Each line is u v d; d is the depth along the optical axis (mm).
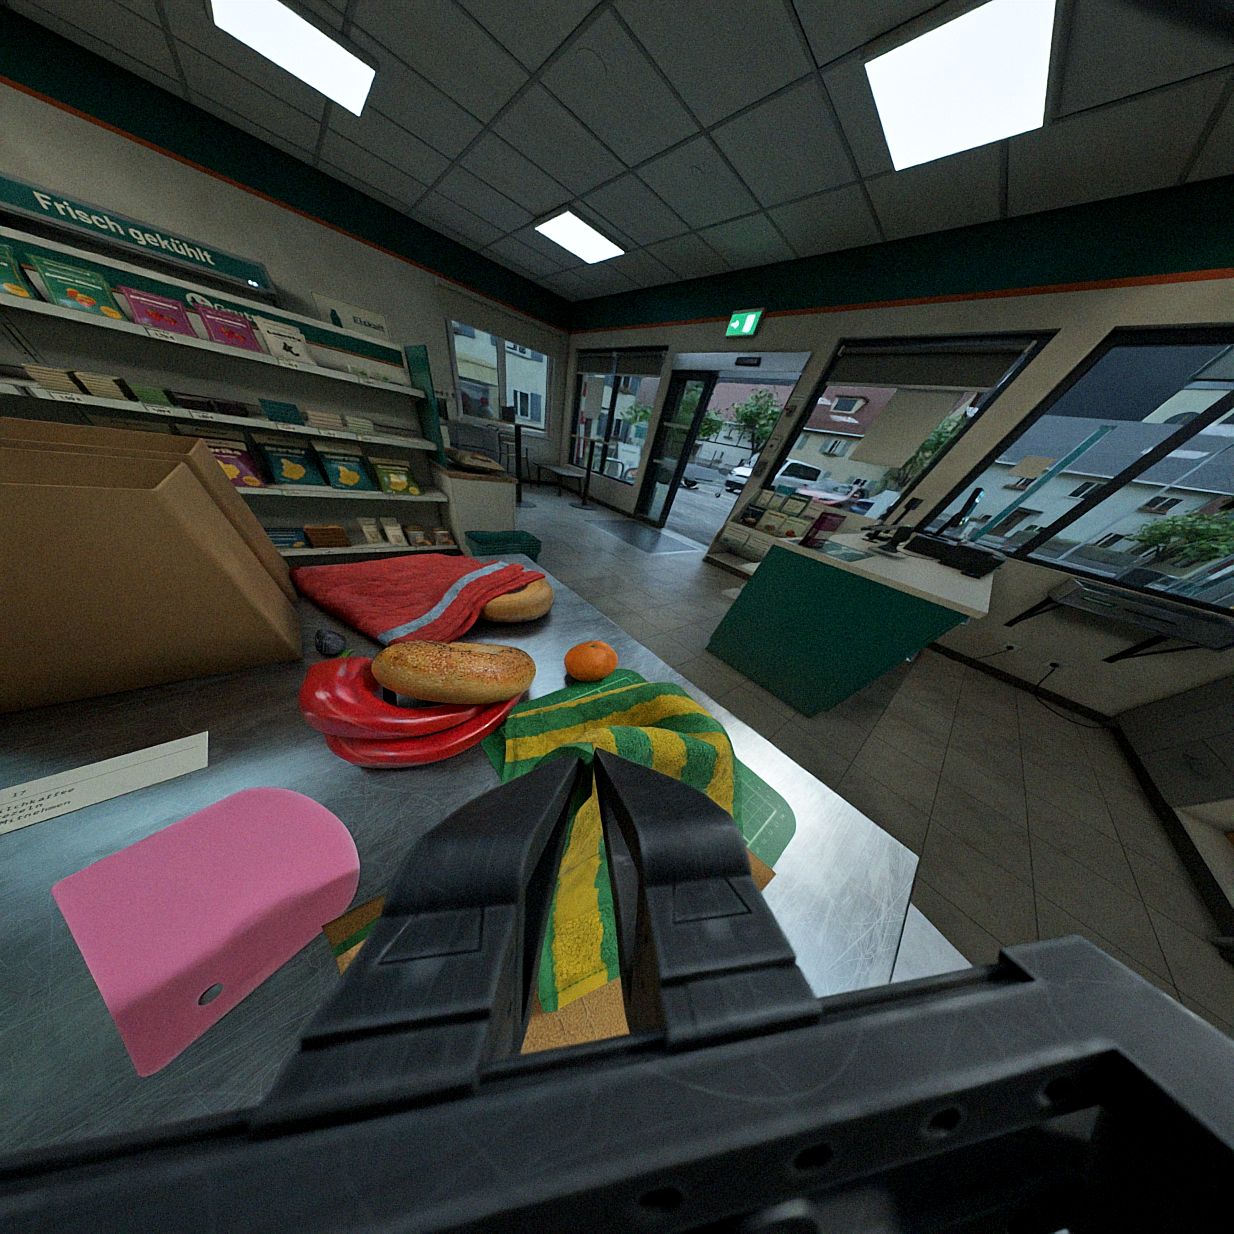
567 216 2348
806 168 1621
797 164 1611
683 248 2473
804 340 2427
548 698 297
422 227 2989
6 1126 100
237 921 145
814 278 2266
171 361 1268
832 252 2155
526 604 371
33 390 1018
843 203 1772
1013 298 1709
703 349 3010
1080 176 1383
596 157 1836
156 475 216
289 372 1453
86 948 131
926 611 1018
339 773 208
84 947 131
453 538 2237
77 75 1912
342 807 192
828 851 227
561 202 2270
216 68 1816
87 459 197
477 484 1934
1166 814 1347
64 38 1839
